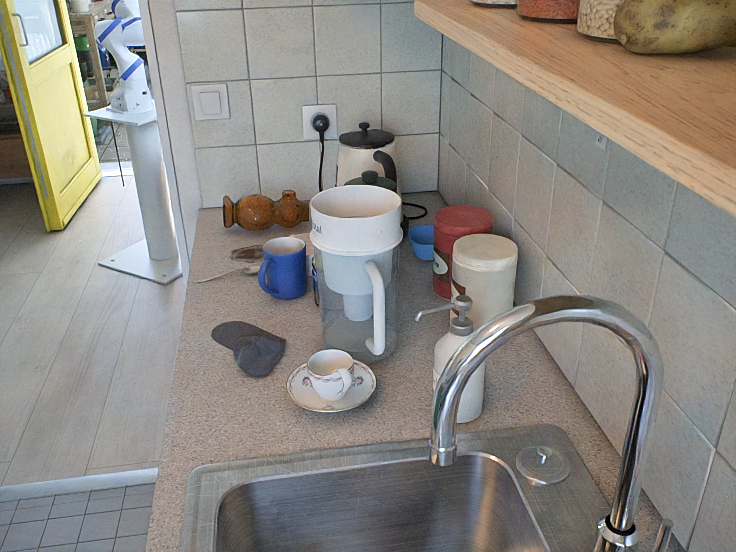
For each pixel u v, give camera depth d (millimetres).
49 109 3767
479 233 1214
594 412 972
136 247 3586
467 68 1422
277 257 1248
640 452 647
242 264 1427
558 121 1005
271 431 969
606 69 488
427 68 1620
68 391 2539
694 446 737
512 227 1241
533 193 1125
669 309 761
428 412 999
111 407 2452
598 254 917
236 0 1489
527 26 666
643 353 593
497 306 1132
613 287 884
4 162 4040
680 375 752
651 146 365
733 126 360
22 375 2632
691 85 442
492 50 599
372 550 965
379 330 1008
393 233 1020
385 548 967
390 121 1665
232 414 1004
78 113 4230
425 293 1306
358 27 1554
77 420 2393
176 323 2943
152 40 1506
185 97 1574
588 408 991
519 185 1185
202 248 1498
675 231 736
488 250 1123
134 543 1922
